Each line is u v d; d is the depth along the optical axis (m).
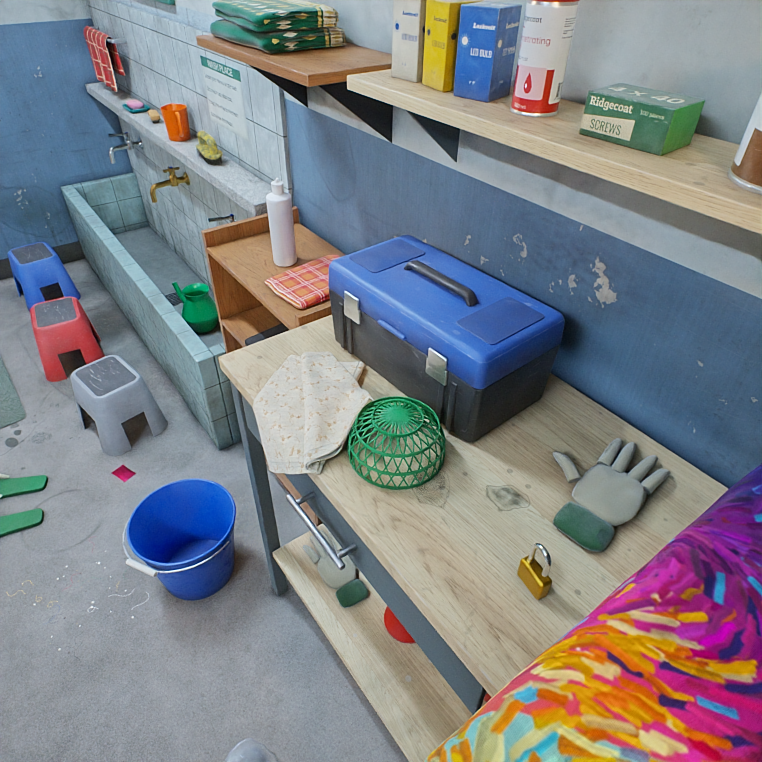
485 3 0.786
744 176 0.561
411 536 0.788
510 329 0.865
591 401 1.012
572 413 0.987
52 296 2.919
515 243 1.043
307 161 1.555
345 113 1.326
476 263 1.150
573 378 1.051
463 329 0.868
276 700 1.421
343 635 1.326
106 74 2.546
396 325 0.941
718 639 0.277
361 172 1.363
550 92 0.745
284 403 0.994
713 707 0.254
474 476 0.873
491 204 1.056
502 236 1.063
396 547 0.774
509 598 0.717
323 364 1.066
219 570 1.579
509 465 0.892
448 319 0.889
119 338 2.633
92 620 1.579
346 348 1.123
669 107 0.612
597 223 0.887
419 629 0.794
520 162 0.965
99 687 1.442
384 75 0.958
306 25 1.115
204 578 1.548
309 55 1.103
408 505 0.829
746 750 0.241
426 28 0.856
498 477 0.872
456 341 0.846
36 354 2.533
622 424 0.966
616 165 0.623
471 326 0.871
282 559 1.481
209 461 2.043
